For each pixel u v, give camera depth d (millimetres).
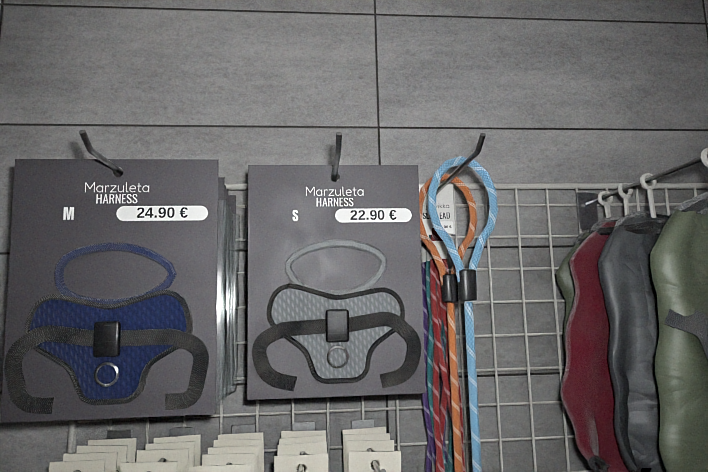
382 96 804
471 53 828
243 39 799
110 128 761
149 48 784
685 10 874
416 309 562
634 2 868
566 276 688
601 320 604
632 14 864
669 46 861
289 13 812
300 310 541
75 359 497
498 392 715
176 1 799
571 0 858
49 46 771
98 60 774
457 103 813
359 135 792
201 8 801
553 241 792
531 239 790
